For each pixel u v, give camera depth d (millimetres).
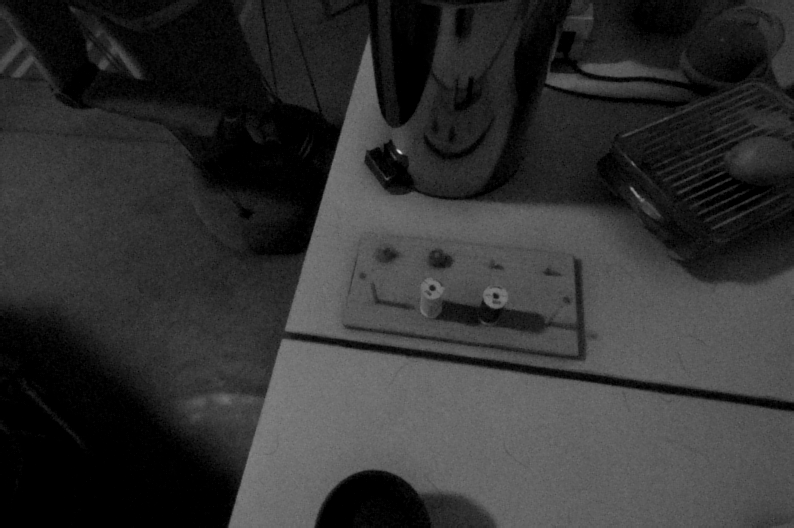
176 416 1174
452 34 359
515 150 518
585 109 626
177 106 930
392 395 448
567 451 414
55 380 1243
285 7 2063
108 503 1050
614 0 746
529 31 365
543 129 612
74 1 793
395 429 432
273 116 913
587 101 634
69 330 1316
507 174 555
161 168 1612
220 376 1220
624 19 719
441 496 402
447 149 481
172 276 1385
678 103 615
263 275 1367
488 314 436
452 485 406
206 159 1311
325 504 338
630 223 530
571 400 436
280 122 910
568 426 424
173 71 1065
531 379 448
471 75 392
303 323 492
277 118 911
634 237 521
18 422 999
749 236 512
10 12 746
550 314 441
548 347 449
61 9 791
